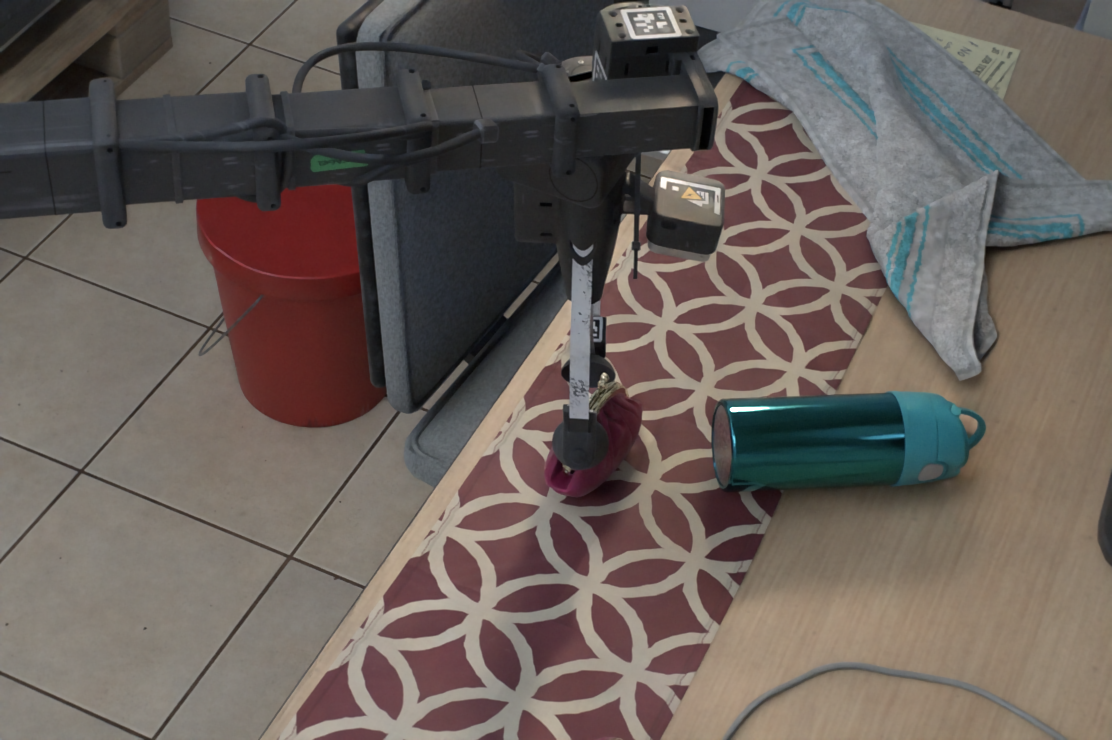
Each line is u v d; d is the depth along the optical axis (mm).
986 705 1288
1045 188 1689
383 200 1662
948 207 1615
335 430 2474
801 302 1569
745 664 1299
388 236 1687
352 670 1272
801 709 1275
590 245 1232
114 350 2552
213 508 2364
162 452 2426
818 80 1779
